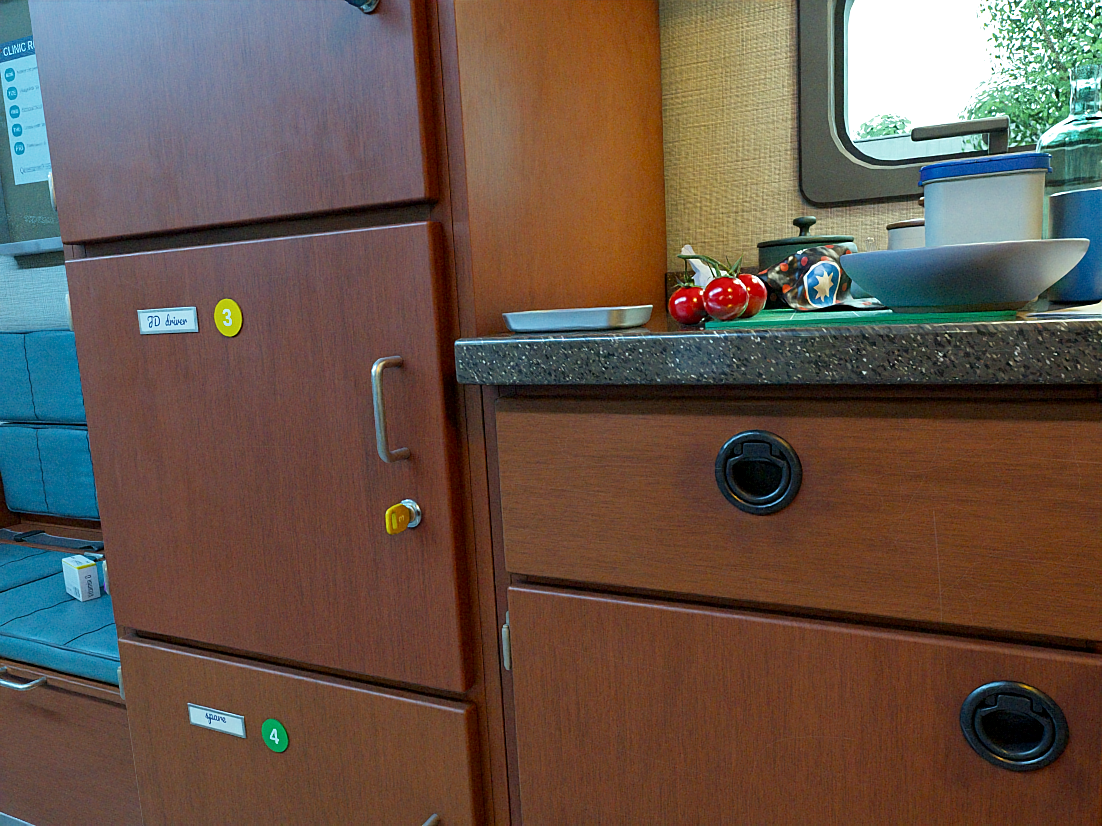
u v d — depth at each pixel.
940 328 0.515
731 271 0.646
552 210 0.847
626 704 0.683
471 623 0.767
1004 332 0.499
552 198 0.847
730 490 0.612
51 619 1.292
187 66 0.789
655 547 0.649
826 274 0.785
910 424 0.552
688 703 0.658
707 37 1.121
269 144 0.759
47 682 1.225
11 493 1.922
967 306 0.579
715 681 0.644
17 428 1.881
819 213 1.093
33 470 1.876
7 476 1.919
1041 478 0.523
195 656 0.922
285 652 0.855
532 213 0.807
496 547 0.741
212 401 0.845
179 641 0.961
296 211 0.757
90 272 0.898
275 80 0.744
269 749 0.890
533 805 0.743
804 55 1.063
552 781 0.729
